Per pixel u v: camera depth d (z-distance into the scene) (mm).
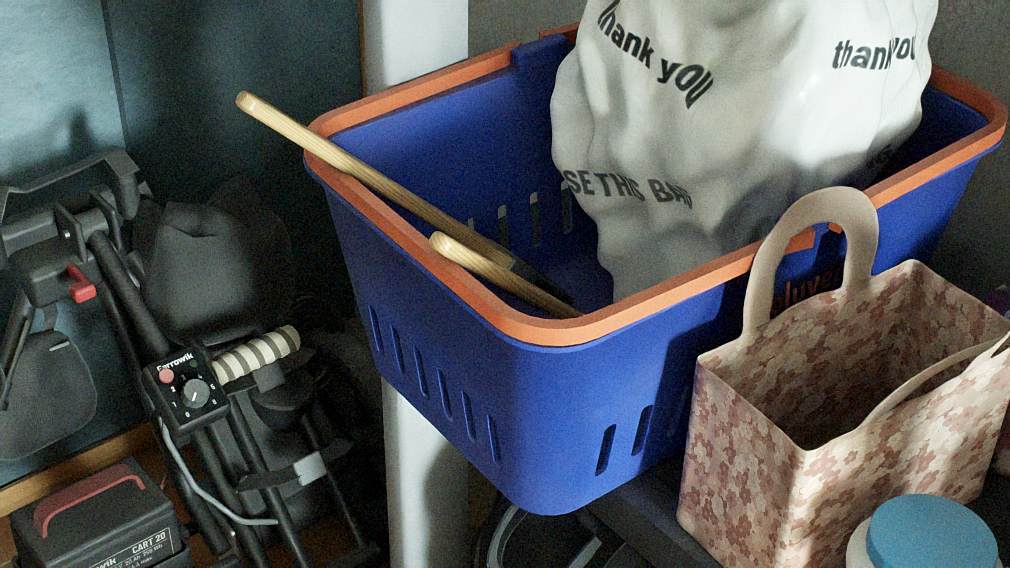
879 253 1056
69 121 1618
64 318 1747
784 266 972
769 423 871
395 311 1020
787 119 958
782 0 908
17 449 1499
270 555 1791
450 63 1102
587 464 972
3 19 1506
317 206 1954
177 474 1564
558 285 1216
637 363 927
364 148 1061
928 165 995
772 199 1000
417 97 1080
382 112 1064
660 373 956
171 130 1737
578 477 976
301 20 1782
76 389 1539
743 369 957
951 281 1260
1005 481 1043
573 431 932
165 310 1528
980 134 1030
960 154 1015
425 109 1081
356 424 1727
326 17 1805
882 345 1048
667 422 1010
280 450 1589
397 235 928
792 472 865
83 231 1480
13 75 1545
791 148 980
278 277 1576
